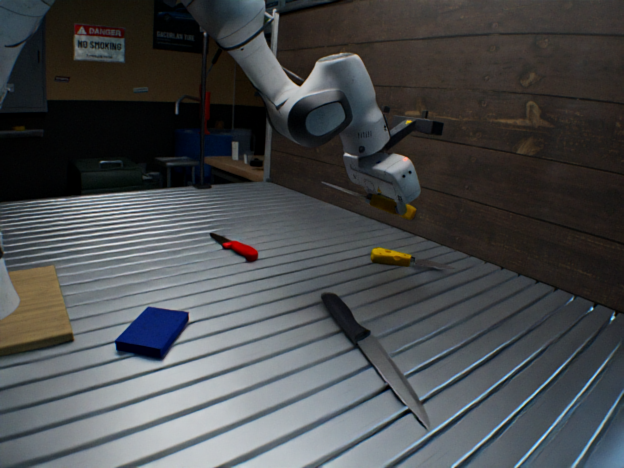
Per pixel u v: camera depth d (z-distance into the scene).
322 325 0.673
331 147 1.463
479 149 1.009
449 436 0.447
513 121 0.927
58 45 2.452
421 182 1.169
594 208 0.806
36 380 0.469
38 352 0.519
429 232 1.168
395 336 0.655
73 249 0.889
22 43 0.493
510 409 0.494
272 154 1.778
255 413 0.465
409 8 1.113
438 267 0.937
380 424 0.464
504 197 0.972
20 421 0.396
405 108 1.178
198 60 3.109
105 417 0.427
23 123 2.455
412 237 1.187
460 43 1.005
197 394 0.485
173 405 0.461
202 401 0.474
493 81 0.951
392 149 1.239
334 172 1.467
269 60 0.706
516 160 0.935
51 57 2.447
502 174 0.968
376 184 0.786
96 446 0.385
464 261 1.023
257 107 3.126
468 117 1.021
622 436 0.440
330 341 0.628
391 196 0.759
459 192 1.073
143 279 0.777
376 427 0.460
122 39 2.704
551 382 0.570
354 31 1.296
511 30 0.893
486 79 0.965
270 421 0.453
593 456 0.412
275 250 0.995
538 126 0.881
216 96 3.296
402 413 0.490
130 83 2.836
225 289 0.770
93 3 2.506
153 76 2.927
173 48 2.956
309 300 0.756
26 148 2.510
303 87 0.669
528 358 0.611
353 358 0.588
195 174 2.811
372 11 1.223
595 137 0.785
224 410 0.463
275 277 0.843
